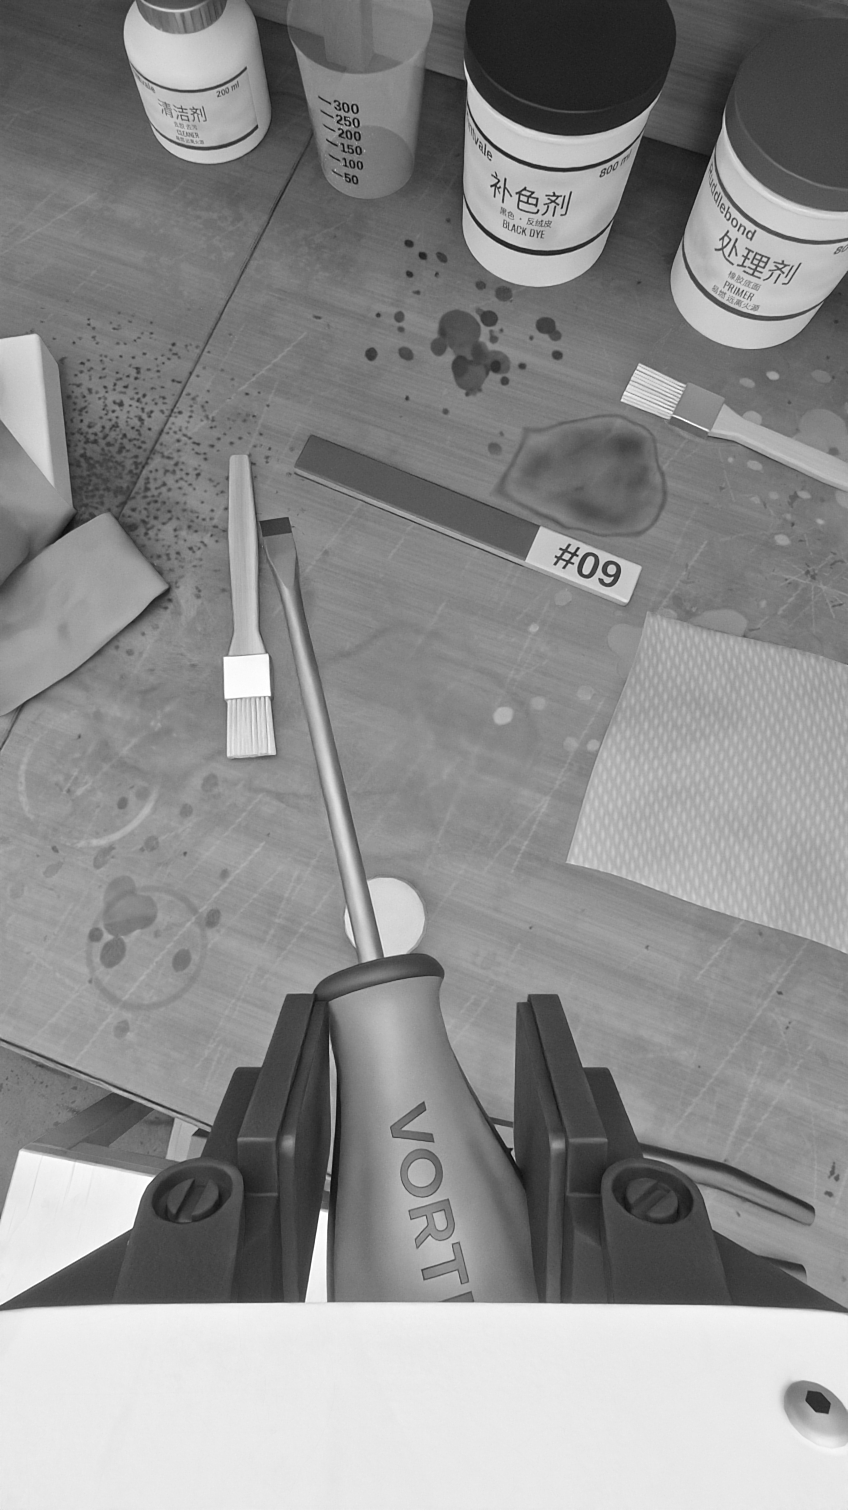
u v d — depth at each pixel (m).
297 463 0.479
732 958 0.425
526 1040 0.125
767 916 0.430
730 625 0.467
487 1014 0.417
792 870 0.436
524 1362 0.058
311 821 0.439
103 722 0.450
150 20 0.467
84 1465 0.051
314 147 0.542
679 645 0.464
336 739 0.449
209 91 0.489
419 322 0.512
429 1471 0.051
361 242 0.525
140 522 0.478
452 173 0.538
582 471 0.489
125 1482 0.050
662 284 0.520
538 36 0.407
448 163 0.540
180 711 0.452
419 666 0.460
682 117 0.524
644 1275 0.083
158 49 0.476
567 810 0.442
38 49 0.557
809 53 0.407
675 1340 0.060
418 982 0.138
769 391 0.503
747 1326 0.061
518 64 0.403
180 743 0.448
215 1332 0.061
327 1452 0.052
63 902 0.427
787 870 0.435
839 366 0.508
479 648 0.463
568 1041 0.121
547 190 0.444
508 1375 0.057
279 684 0.456
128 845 0.435
